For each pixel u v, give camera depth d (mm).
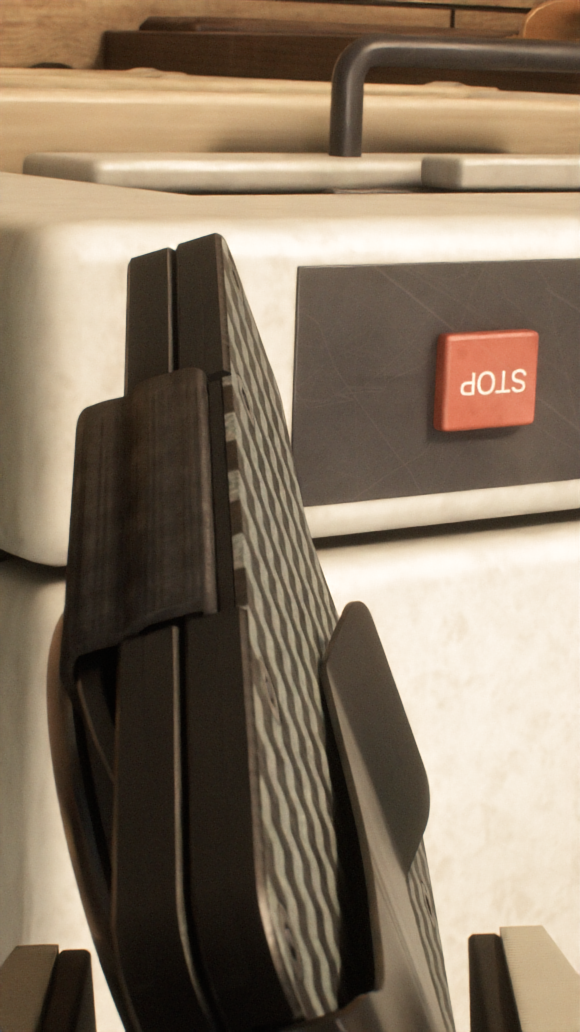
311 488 404
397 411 412
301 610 150
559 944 463
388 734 158
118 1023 403
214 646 121
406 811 160
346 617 153
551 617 444
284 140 580
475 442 424
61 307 370
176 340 159
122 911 104
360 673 154
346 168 536
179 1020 102
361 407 407
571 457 438
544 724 448
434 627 427
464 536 435
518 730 445
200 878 104
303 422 400
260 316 392
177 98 560
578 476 440
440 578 426
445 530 438
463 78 964
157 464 139
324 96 587
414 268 408
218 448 142
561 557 443
